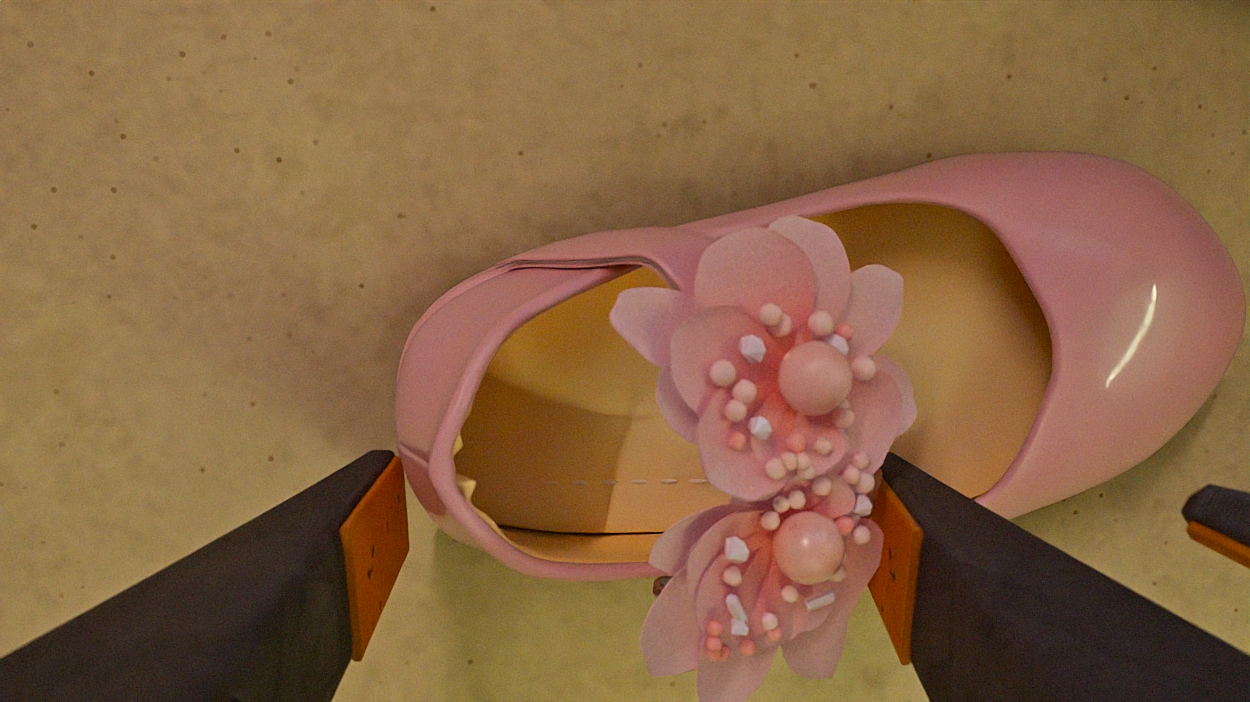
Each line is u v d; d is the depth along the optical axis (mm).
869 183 130
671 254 106
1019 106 151
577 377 134
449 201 141
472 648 150
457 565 148
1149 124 154
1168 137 155
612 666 154
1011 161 133
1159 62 153
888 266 143
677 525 100
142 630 81
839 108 147
